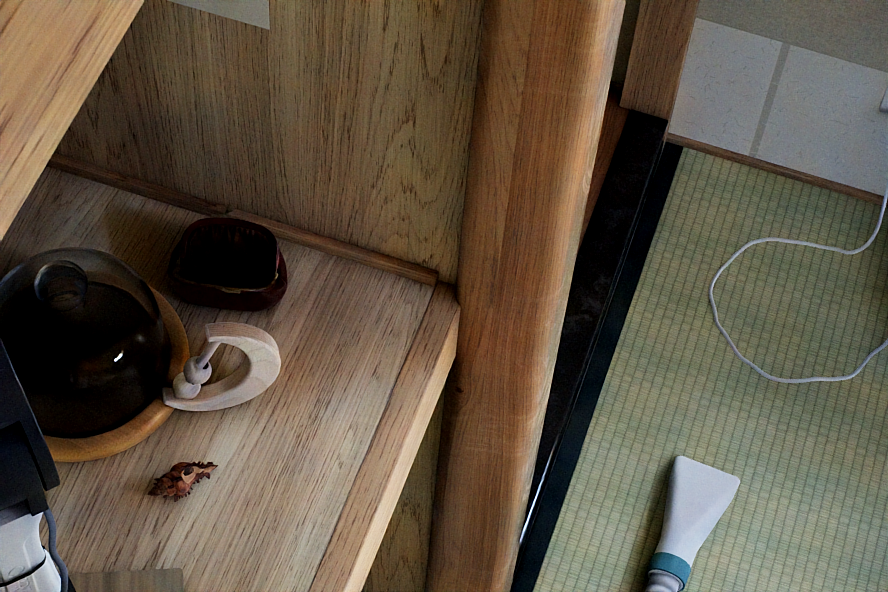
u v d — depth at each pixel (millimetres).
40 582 1276
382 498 1590
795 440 2543
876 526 2472
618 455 2517
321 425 1629
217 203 1745
